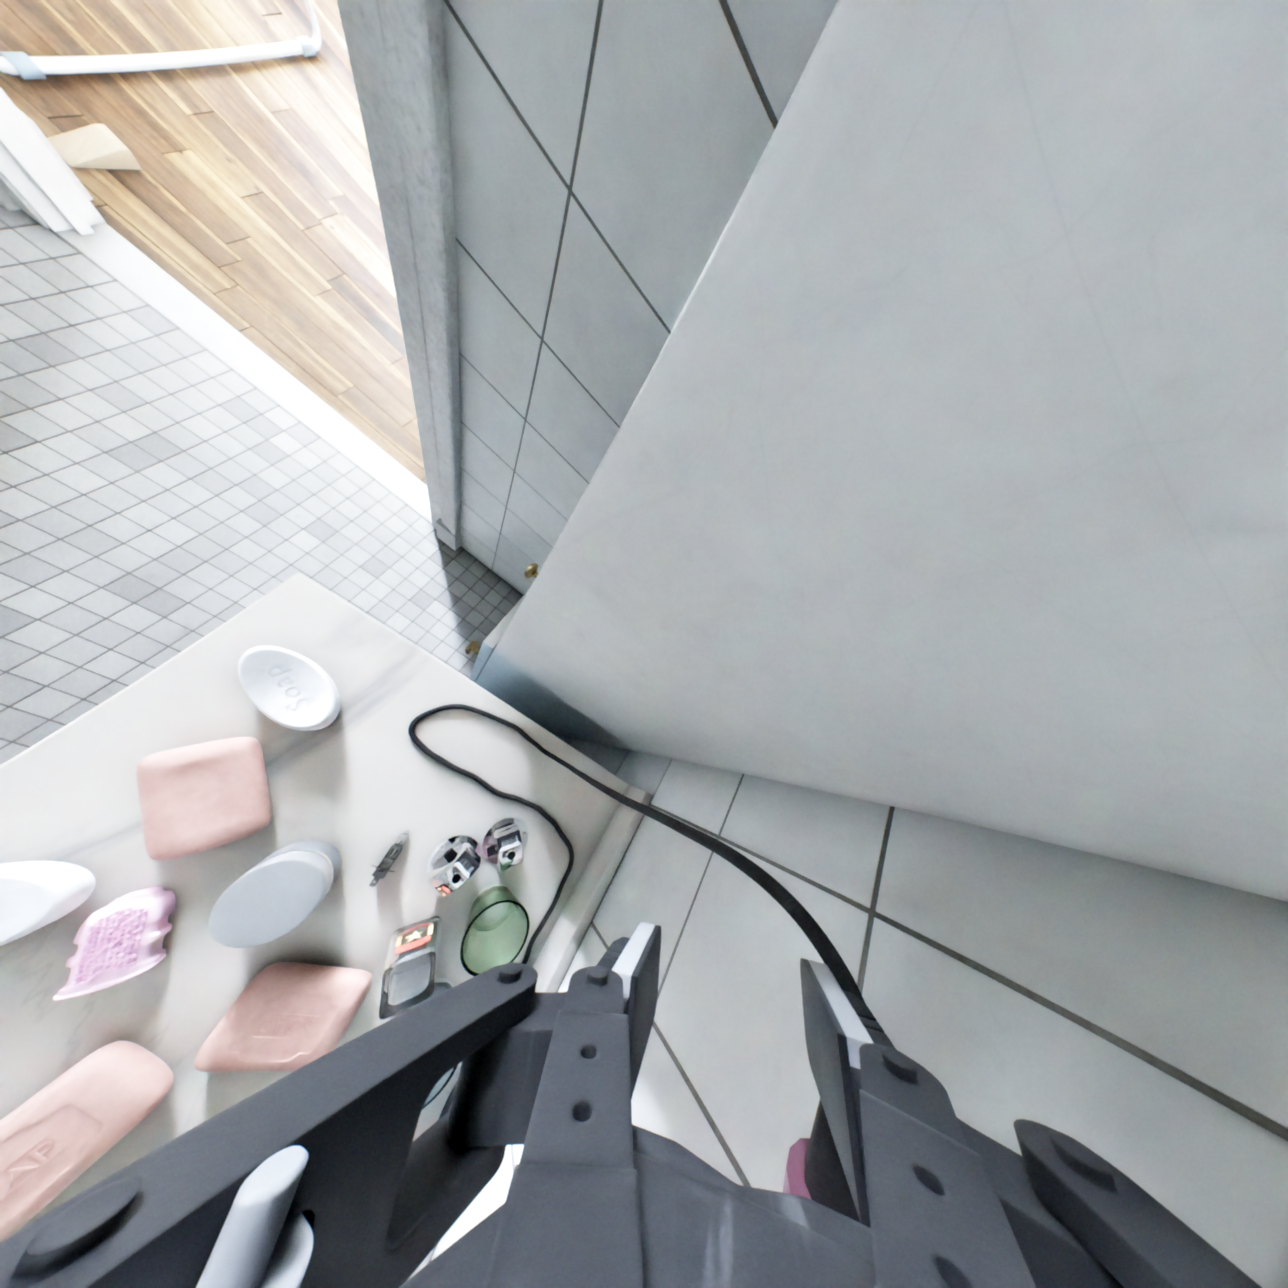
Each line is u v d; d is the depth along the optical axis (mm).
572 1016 60
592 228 403
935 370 76
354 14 388
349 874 382
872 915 236
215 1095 334
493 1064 70
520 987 76
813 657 168
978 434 81
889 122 60
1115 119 54
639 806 248
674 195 355
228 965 342
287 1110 50
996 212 61
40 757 315
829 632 149
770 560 134
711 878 343
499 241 459
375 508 1173
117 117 1071
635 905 399
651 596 195
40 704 853
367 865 390
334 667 399
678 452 117
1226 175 54
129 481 954
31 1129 285
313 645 393
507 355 571
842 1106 74
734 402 98
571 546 195
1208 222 57
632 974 86
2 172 907
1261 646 91
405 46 372
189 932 335
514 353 562
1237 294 60
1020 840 209
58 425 926
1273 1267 131
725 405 99
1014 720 141
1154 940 167
